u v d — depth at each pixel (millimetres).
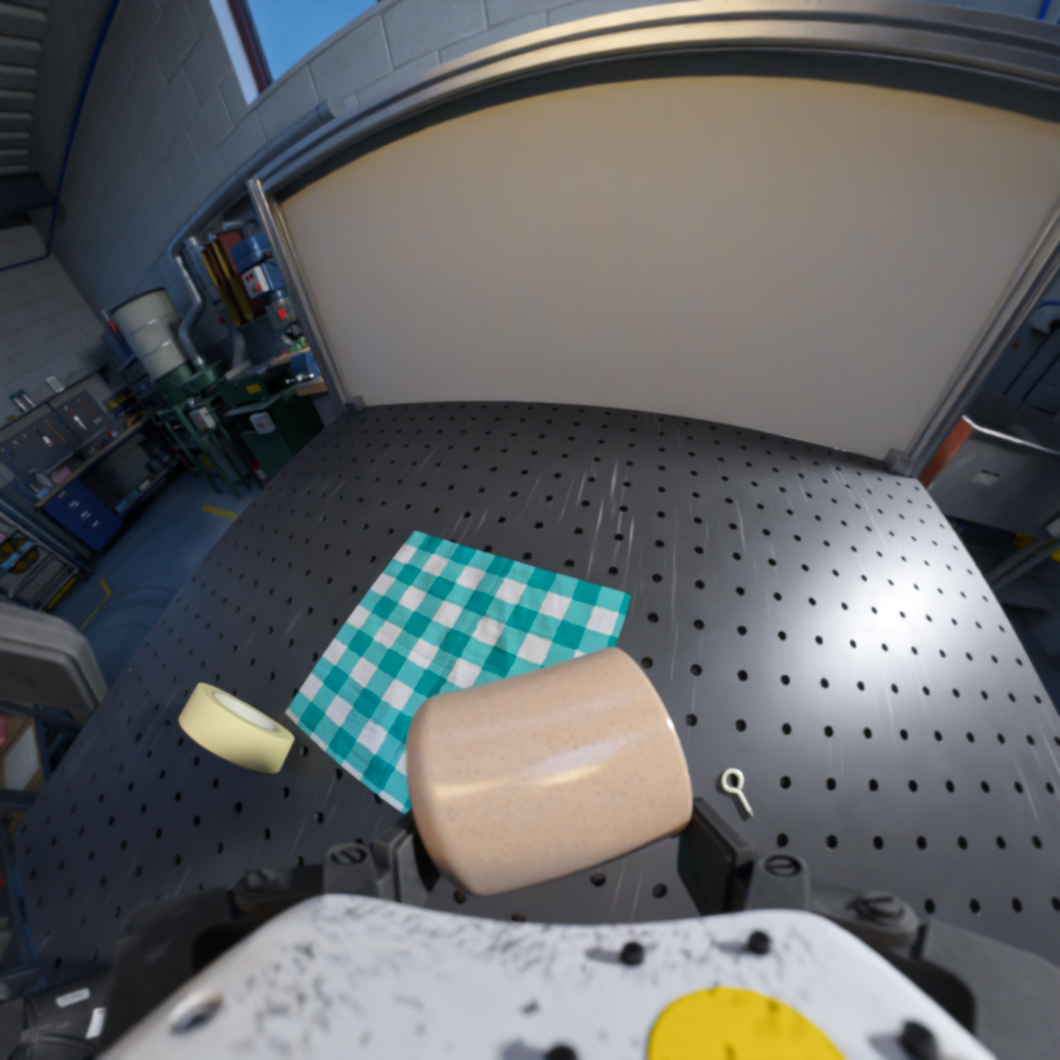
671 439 542
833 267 291
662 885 177
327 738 277
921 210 184
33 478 1589
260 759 206
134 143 666
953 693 198
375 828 219
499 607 368
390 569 420
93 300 1614
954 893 95
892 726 199
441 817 69
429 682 316
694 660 299
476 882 64
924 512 362
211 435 1877
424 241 451
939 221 180
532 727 87
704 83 187
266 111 643
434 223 422
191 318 1380
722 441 529
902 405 373
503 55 195
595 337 529
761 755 224
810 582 328
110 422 2248
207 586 441
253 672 331
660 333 485
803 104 166
